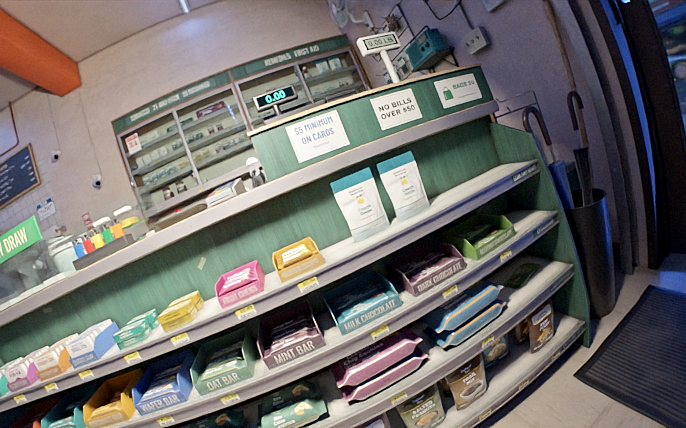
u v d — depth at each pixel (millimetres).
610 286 779
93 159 2234
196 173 2257
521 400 700
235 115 2544
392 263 798
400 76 2162
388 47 997
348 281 789
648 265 847
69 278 561
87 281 575
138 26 2169
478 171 874
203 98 2246
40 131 2050
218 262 707
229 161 2557
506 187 711
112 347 569
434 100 773
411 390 608
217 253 705
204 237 696
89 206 2247
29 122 2005
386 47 995
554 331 767
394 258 818
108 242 624
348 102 716
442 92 777
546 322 721
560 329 760
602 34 719
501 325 657
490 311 680
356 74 2666
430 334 731
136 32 2233
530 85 1153
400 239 643
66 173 2163
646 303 714
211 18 2420
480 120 869
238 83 2292
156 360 672
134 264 653
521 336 795
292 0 2596
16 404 425
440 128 775
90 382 620
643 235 848
